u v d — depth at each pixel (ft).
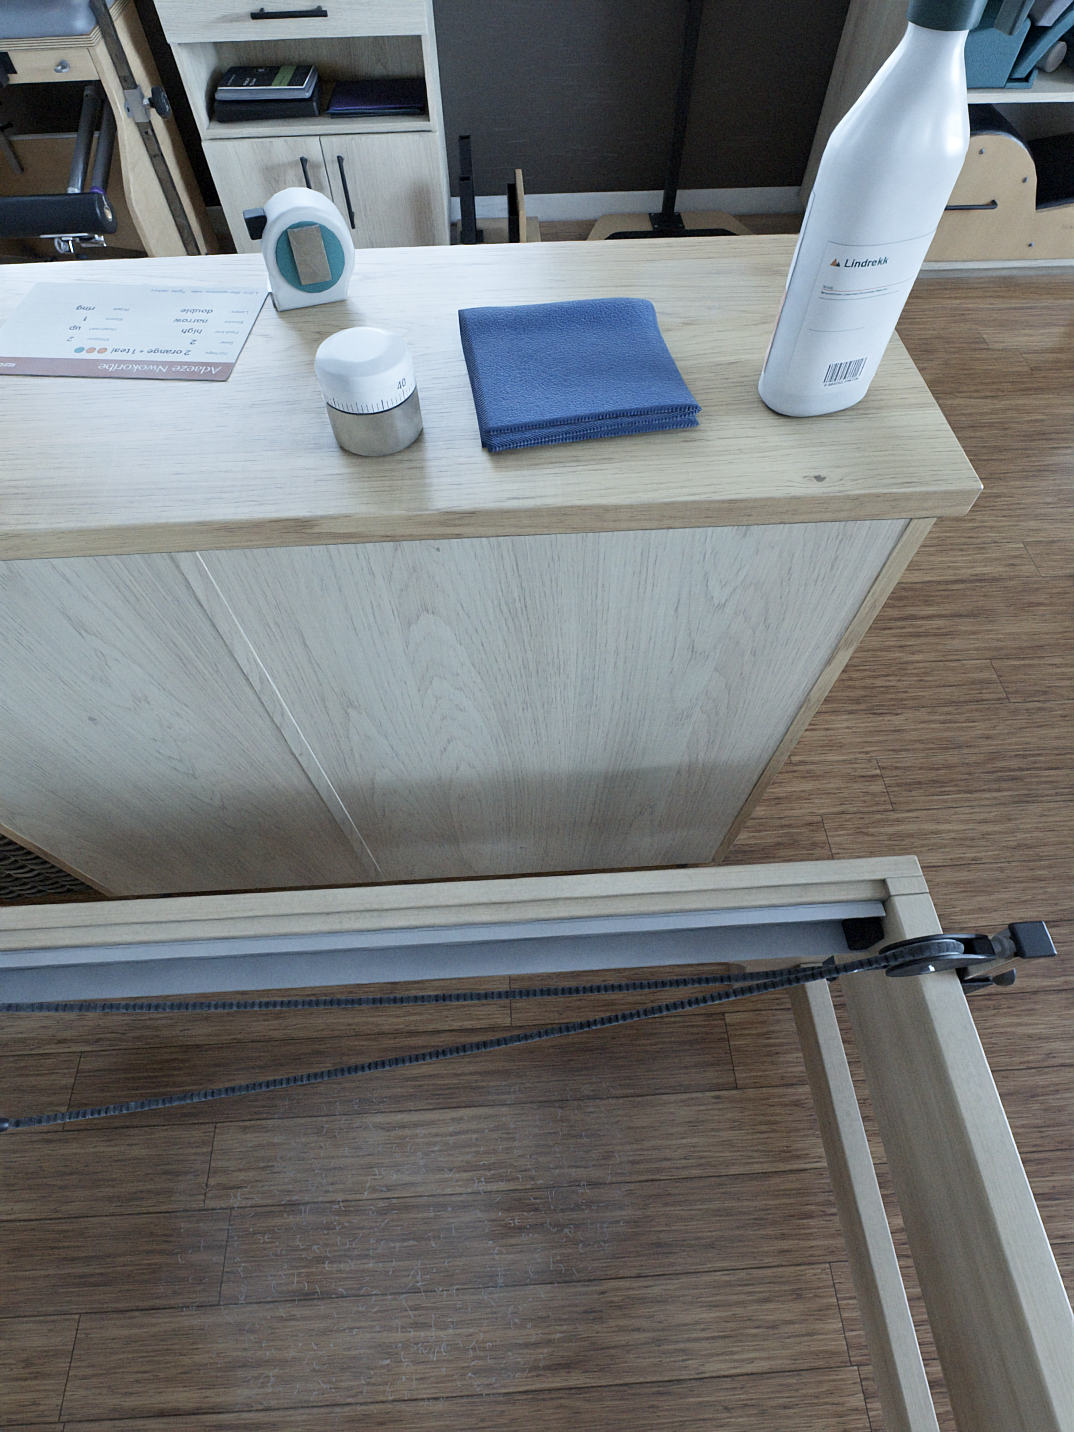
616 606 1.800
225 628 1.781
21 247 6.793
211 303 1.912
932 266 6.599
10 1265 2.927
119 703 2.041
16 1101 3.242
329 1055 3.338
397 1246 2.958
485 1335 2.806
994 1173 1.814
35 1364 2.763
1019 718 4.270
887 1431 2.400
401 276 1.982
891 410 1.661
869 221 1.288
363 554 1.595
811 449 1.591
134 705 2.054
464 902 2.193
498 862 3.340
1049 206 6.279
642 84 6.566
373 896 2.202
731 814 3.005
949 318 6.489
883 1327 2.398
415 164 6.078
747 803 2.907
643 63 6.436
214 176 6.063
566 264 2.009
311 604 1.728
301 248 1.768
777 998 3.457
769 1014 3.419
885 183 1.237
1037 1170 3.078
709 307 1.891
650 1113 3.206
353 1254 2.944
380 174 6.126
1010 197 6.146
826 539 1.638
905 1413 2.274
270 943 2.181
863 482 1.534
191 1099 2.139
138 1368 2.757
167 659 1.880
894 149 1.201
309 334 1.838
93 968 2.331
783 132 6.946
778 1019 3.407
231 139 5.887
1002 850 3.839
